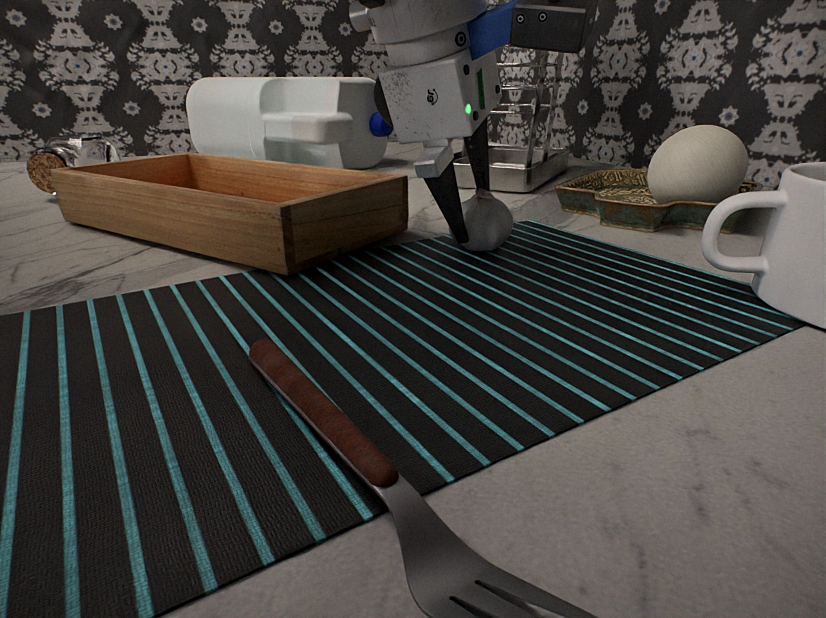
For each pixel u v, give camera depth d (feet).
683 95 2.365
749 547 0.546
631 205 1.584
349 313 1.073
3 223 1.769
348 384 0.826
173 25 3.078
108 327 1.023
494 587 0.481
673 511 0.590
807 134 1.947
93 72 3.008
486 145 1.442
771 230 1.080
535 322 1.026
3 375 0.863
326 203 1.295
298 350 0.930
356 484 0.625
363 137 2.636
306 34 3.370
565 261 1.357
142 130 3.197
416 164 1.187
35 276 1.301
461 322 1.029
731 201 1.067
